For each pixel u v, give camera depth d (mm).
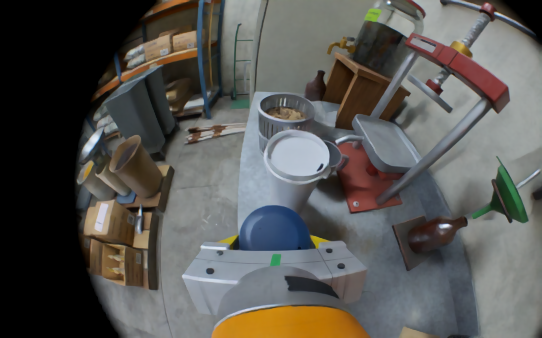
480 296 240
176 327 363
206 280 59
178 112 1099
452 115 343
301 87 758
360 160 465
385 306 268
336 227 335
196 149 1114
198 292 56
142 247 449
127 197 478
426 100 420
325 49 569
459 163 353
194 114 1301
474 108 140
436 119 403
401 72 256
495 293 195
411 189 509
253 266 87
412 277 328
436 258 388
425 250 323
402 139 395
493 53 128
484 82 101
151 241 537
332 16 396
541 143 98
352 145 490
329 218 341
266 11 299
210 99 1368
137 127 463
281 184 184
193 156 1069
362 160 468
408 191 496
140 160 447
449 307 303
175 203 815
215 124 1237
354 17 409
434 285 333
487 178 270
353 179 412
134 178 416
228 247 108
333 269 99
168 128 894
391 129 404
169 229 704
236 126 1356
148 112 513
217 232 886
